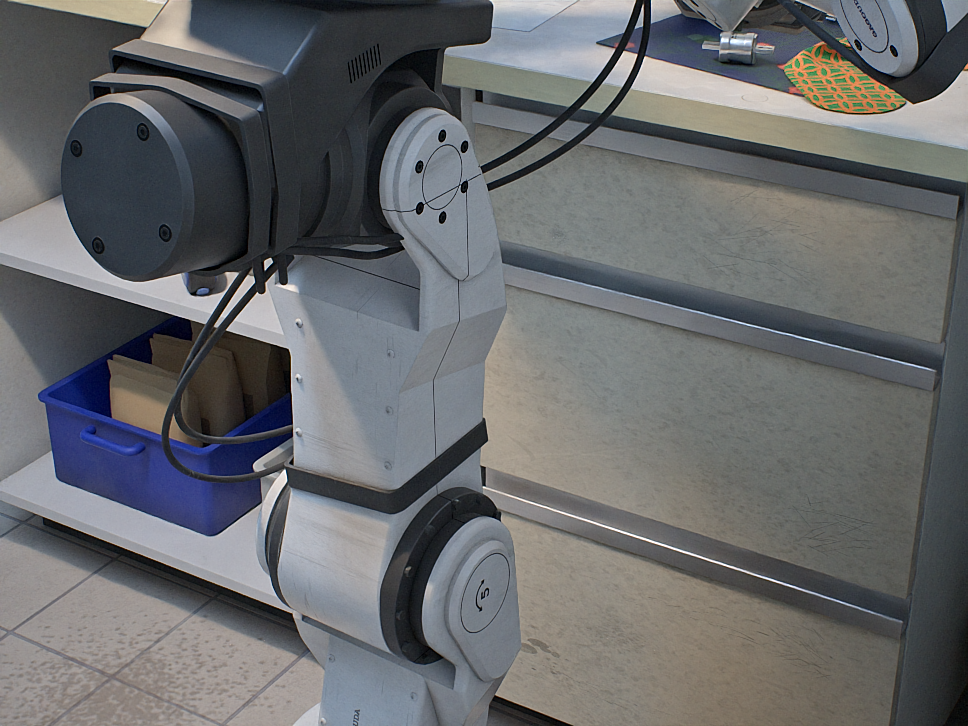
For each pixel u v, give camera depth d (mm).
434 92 1173
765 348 1596
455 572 1257
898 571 1622
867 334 1554
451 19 1109
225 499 2281
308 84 1007
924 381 1520
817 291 1546
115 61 1050
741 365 1623
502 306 1234
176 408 1210
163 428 1203
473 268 1171
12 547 2475
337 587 1275
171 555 2244
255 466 2177
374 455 1232
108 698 2163
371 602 1258
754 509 1684
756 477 1667
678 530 1768
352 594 1268
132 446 2252
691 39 1652
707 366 1645
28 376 2414
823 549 1659
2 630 2294
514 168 1674
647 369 1686
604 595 1840
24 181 2315
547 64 1591
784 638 1730
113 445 2256
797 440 1624
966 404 1642
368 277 1224
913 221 1467
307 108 1012
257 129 978
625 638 1849
